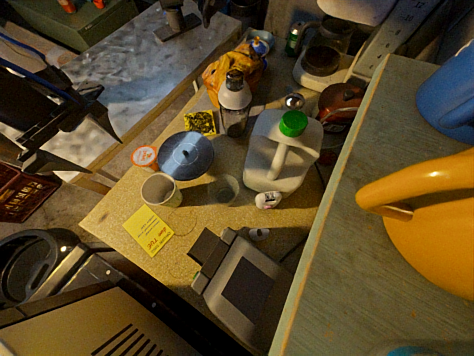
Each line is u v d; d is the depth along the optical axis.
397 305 0.112
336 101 0.544
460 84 0.137
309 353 0.104
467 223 0.084
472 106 0.109
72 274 0.522
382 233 0.127
